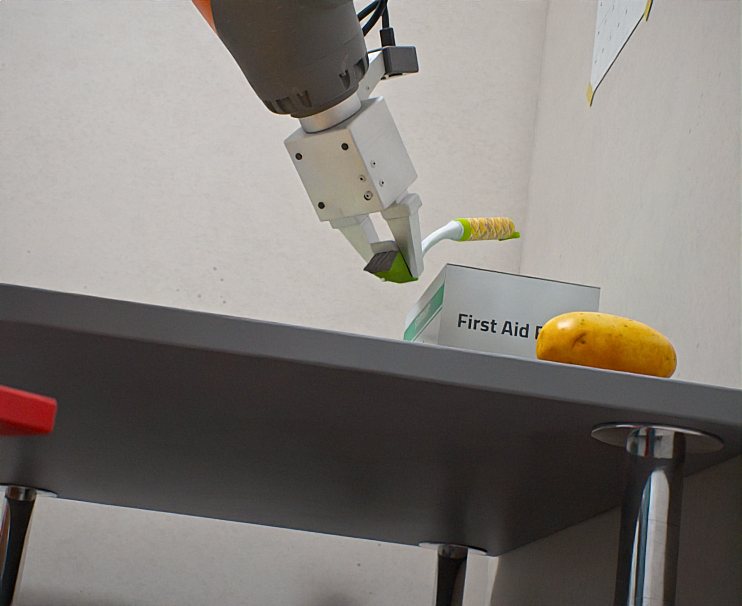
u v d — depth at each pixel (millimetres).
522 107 2303
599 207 1729
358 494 1585
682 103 1420
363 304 2213
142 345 980
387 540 2020
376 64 1322
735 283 1175
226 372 1033
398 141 1298
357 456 1329
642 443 1036
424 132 2281
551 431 1092
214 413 1203
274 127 2262
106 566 2098
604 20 1856
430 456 1276
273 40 1210
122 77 2259
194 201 2226
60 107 2240
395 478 1433
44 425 514
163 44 2276
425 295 1342
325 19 1212
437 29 2320
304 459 1387
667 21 1530
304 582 2116
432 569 2135
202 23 2289
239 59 1241
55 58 2257
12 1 2271
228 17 1206
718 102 1298
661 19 1558
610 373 988
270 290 2205
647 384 989
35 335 992
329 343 977
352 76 1241
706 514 1166
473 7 2333
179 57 2274
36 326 965
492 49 2321
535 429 1093
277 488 1623
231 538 2121
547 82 2234
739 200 1197
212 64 2276
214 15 1217
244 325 975
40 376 1139
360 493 1575
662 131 1482
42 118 2234
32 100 2239
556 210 2004
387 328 2208
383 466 1367
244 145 2252
